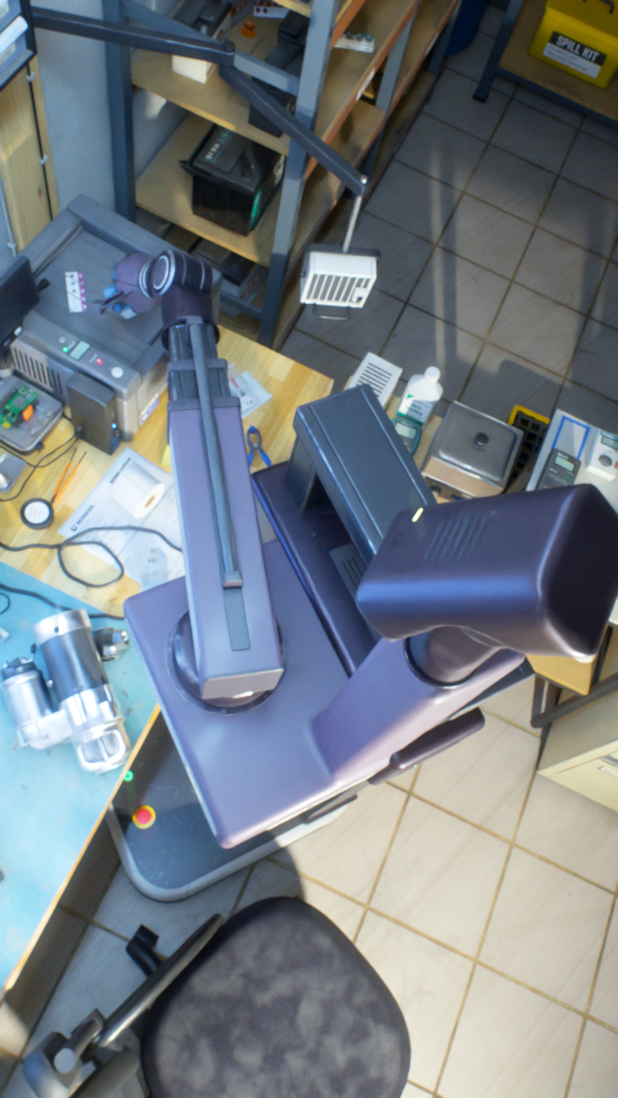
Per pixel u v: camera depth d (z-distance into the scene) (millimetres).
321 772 1103
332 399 1104
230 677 977
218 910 2097
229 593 1013
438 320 2972
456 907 2193
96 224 1647
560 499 535
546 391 2924
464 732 1149
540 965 2170
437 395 1940
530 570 512
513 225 3220
